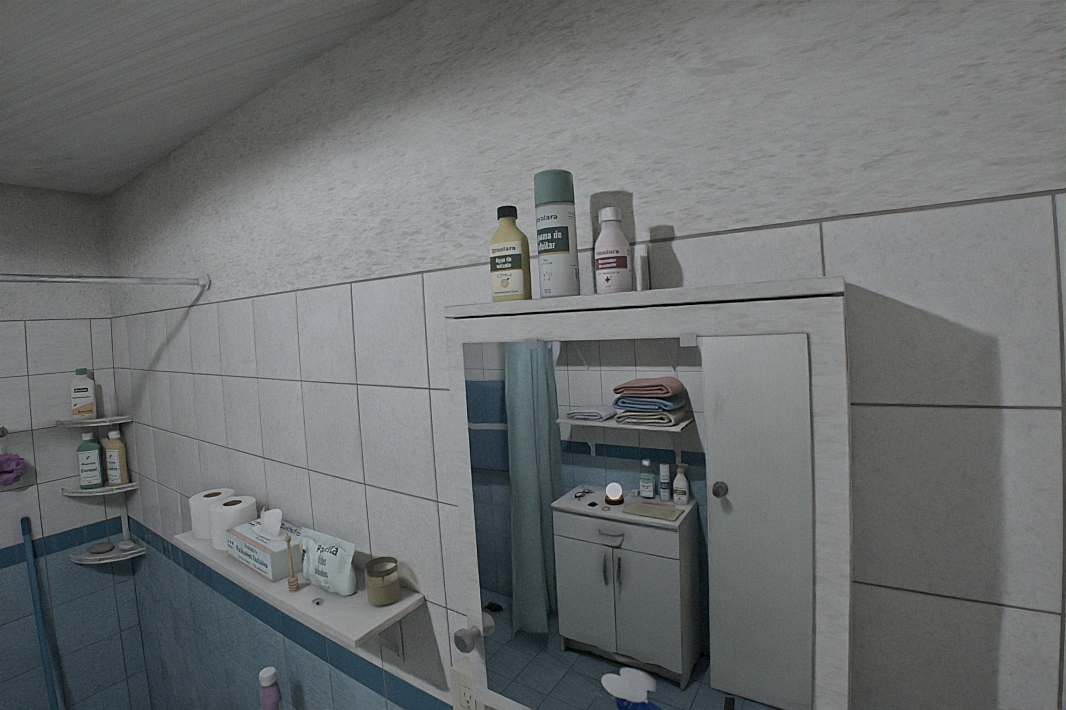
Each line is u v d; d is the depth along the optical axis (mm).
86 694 1675
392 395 907
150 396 1622
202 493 1200
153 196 1574
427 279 849
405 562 907
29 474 1608
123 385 1790
